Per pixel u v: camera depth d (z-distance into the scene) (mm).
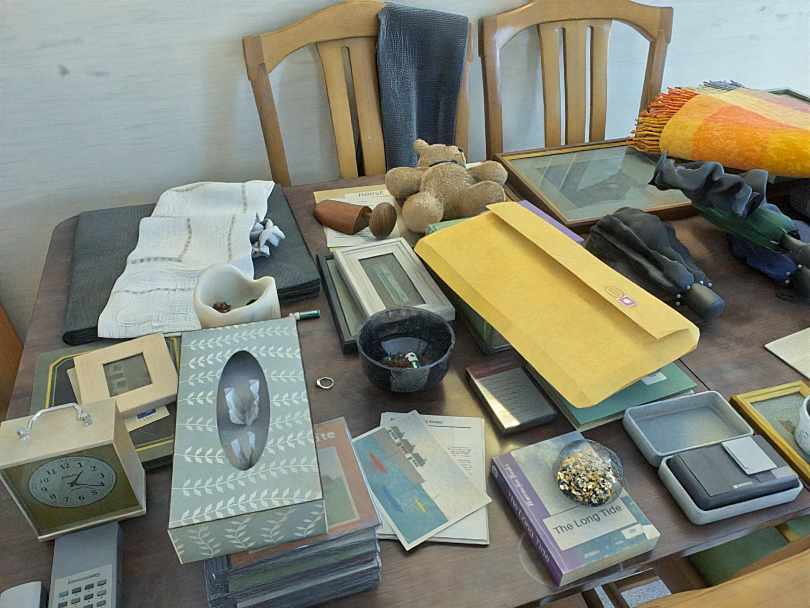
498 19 1268
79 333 817
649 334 706
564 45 1346
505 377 764
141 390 721
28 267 1280
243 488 483
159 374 743
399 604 554
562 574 555
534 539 595
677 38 1529
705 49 1580
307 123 1314
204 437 523
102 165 1214
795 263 931
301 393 565
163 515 623
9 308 1317
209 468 498
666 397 753
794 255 930
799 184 1123
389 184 1081
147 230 983
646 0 1435
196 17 1121
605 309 743
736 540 918
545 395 762
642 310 721
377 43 1185
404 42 1212
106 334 804
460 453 681
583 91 1375
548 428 720
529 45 1395
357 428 717
